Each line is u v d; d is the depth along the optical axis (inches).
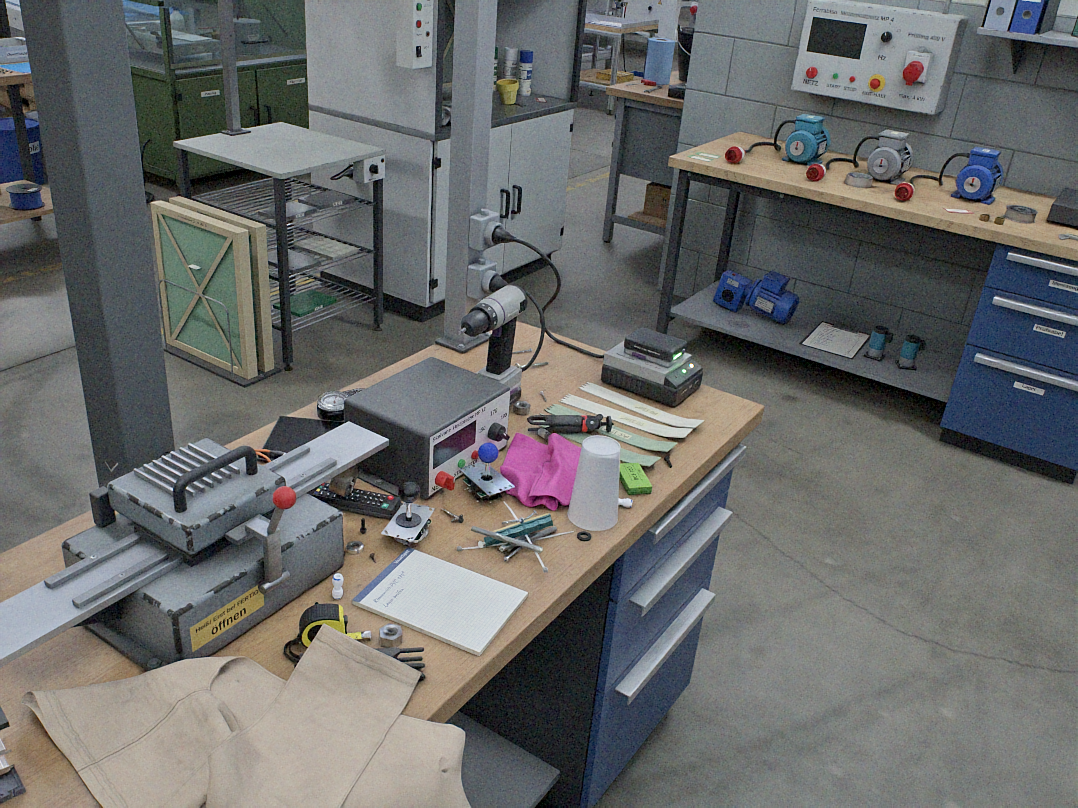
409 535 59.31
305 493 57.37
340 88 163.64
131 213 82.87
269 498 53.02
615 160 211.01
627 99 204.43
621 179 269.21
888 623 109.85
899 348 162.37
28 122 225.21
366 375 153.91
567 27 182.86
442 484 64.34
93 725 45.89
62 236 83.22
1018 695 101.18
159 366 90.61
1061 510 133.86
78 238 81.92
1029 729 97.03
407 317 175.09
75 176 78.89
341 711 47.72
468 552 60.13
